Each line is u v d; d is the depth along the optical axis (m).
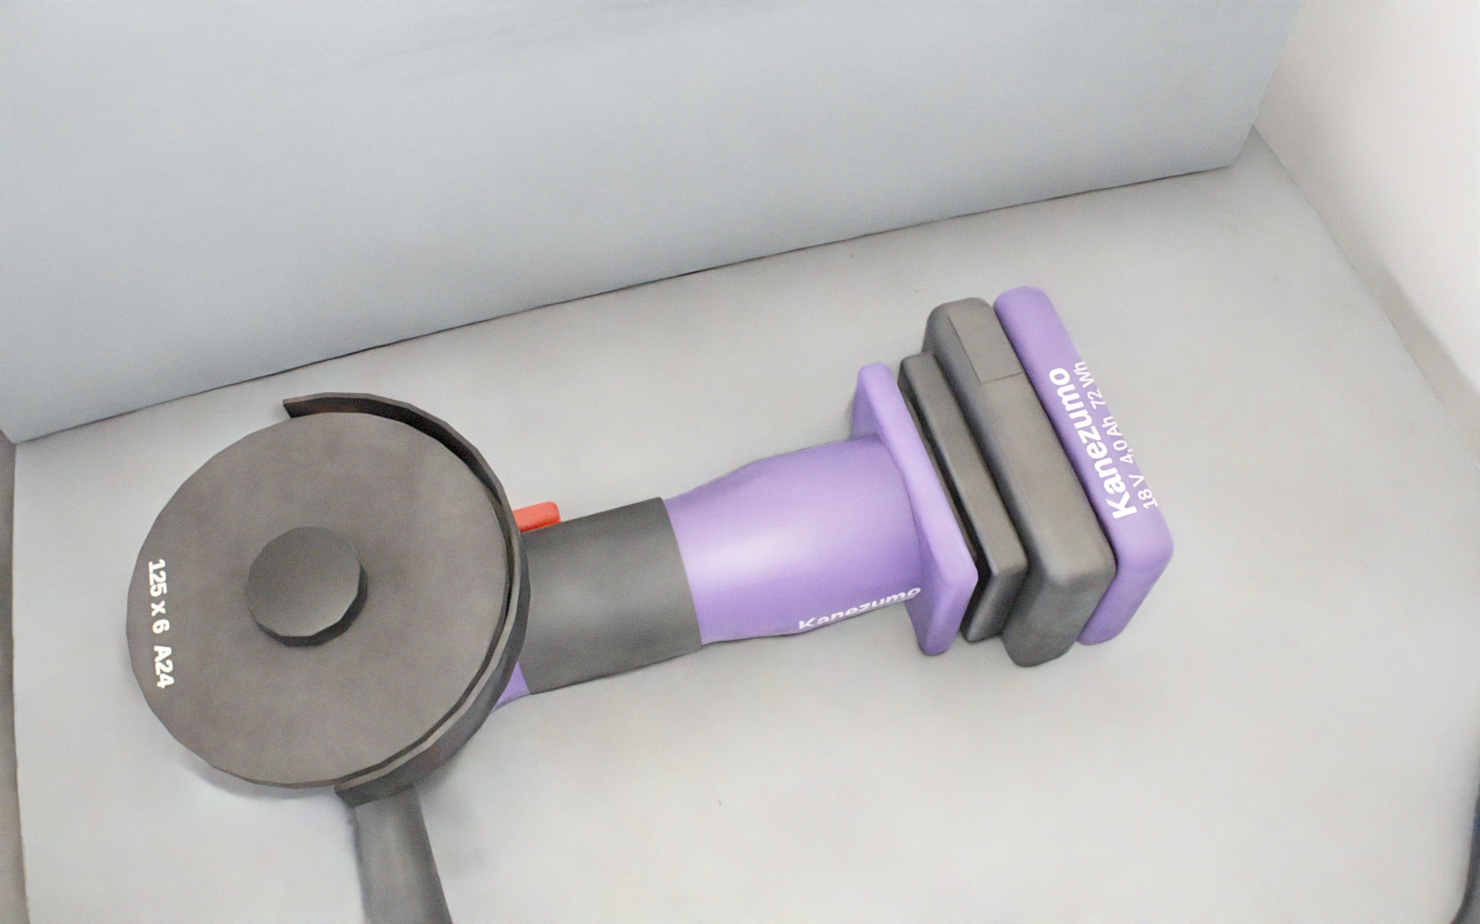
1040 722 0.428
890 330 0.520
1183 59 0.498
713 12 0.411
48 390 0.461
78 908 0.381
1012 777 0.417
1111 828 0.407
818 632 0.447
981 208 0.551
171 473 0.478
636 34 0.410
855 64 0.452
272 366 0.497
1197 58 0.499
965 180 0.530
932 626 0.412
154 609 0.349
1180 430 0.495
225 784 0.410
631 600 0.389
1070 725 0.427
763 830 0.407
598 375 0.506
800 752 0.422
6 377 0.446
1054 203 0.561
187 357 0.475
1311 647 0.443
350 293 0.476
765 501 0.399
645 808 0.411
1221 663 0.440
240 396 0.499
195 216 0.414
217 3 0.344
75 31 0.331
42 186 0.376
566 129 0.439
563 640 0.387
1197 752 0.421
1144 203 0.563
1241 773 0.416
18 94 0.342
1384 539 0.468
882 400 0.416
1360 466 0.487
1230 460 0.487
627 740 0.424
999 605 0.408
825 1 0.421
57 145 0.365
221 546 0.362
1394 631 0.445
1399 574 0.459
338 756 0.325
